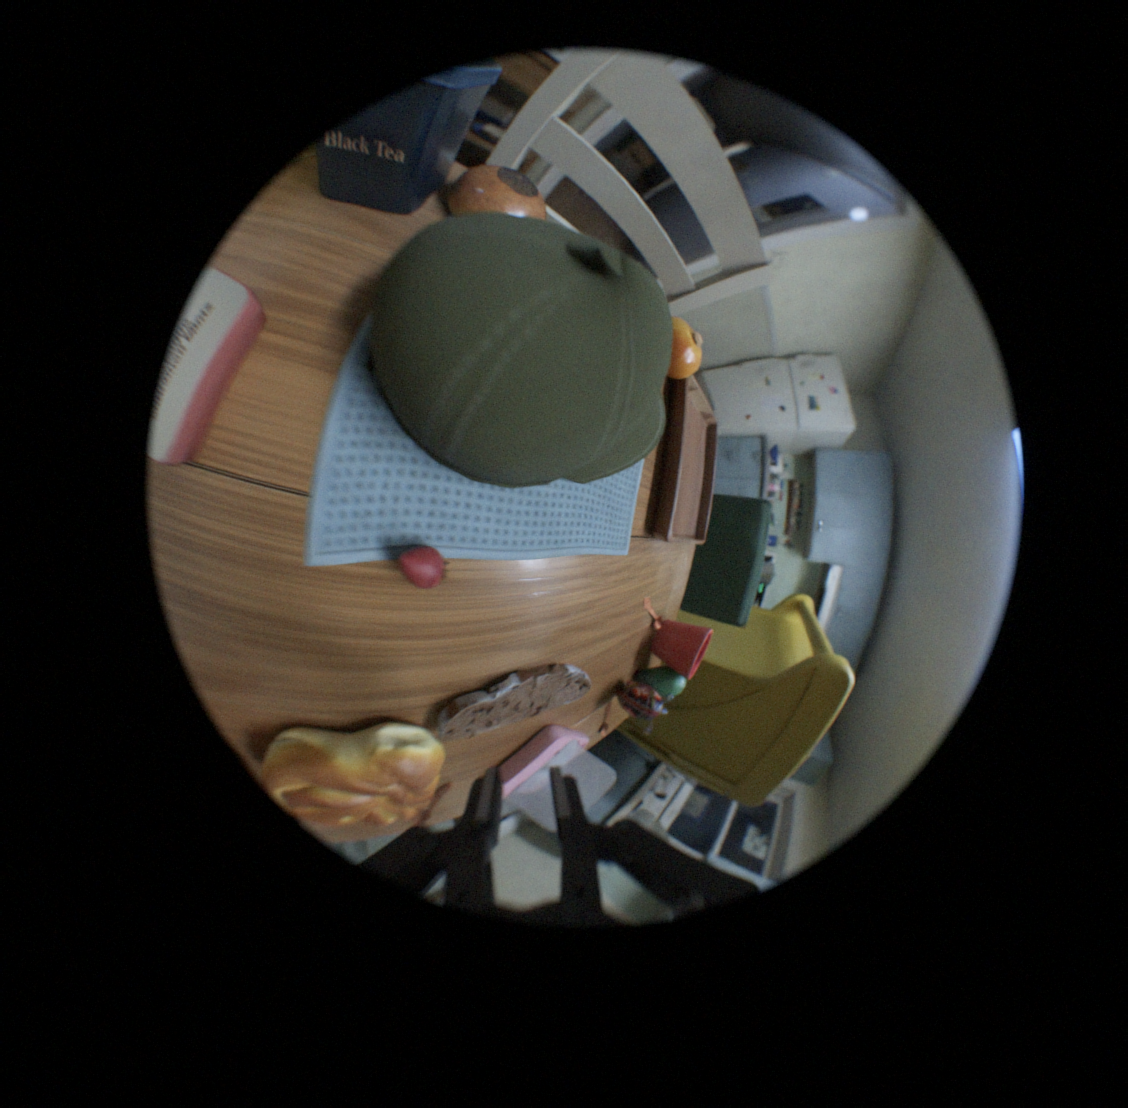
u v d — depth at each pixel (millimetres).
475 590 127
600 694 246
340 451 68
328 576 63
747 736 297
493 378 58
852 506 979
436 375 52
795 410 1178
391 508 90
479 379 57
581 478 176
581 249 53
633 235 192
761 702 324
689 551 411
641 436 200
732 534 561
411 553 83
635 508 249
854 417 1115
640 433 197
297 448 51
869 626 620
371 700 64
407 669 88
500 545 138
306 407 51
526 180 63
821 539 1157
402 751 51
